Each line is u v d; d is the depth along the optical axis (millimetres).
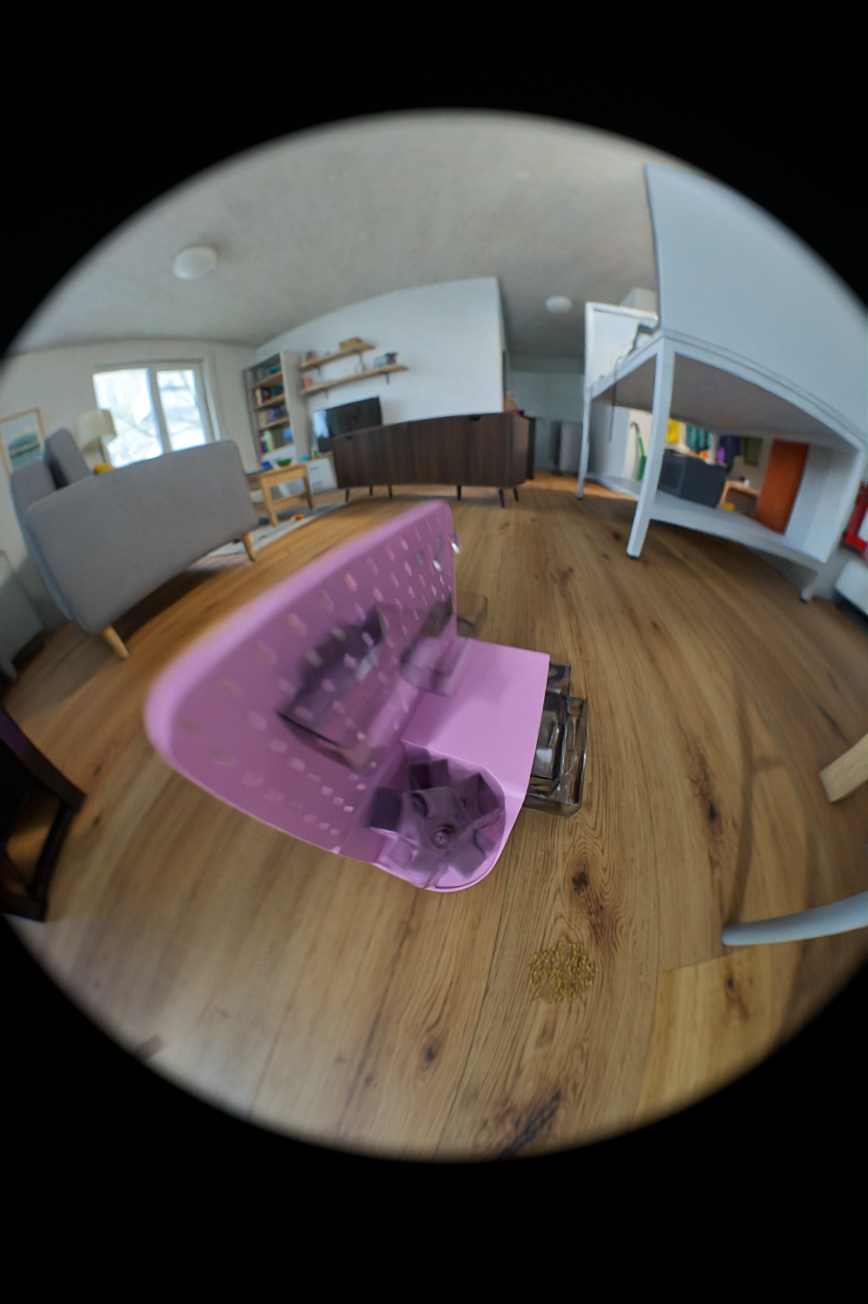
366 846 214
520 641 548
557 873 225
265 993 96
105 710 371
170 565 652
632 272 791
